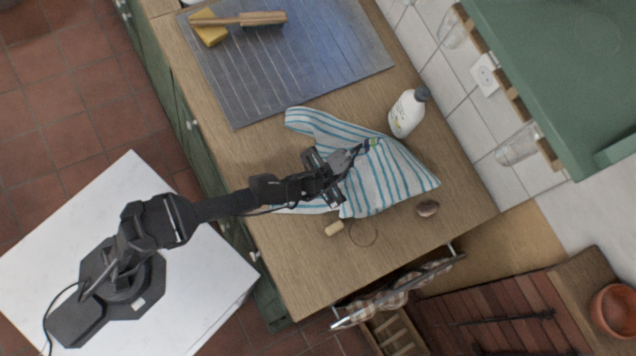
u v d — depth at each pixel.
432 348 2.227
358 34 1.549
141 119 2.313
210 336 1.969
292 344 2.142
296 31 1.518
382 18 1.594
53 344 1.271
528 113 0.820
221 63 1.449
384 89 1.524
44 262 1.322
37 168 2.178
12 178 2.150
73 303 1.255
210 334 1.971
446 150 1.499
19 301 1.287
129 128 2.292
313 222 1.373
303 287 1.320
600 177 1.112
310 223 1.371
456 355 2.093
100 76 2.339
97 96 2.310
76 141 2.237
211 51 1.459
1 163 2.160
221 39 1.460
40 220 2.120
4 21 2.340
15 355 1.966
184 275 1.369
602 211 1.145
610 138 0.773
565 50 0.807
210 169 1.678
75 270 1.328
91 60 2.354
